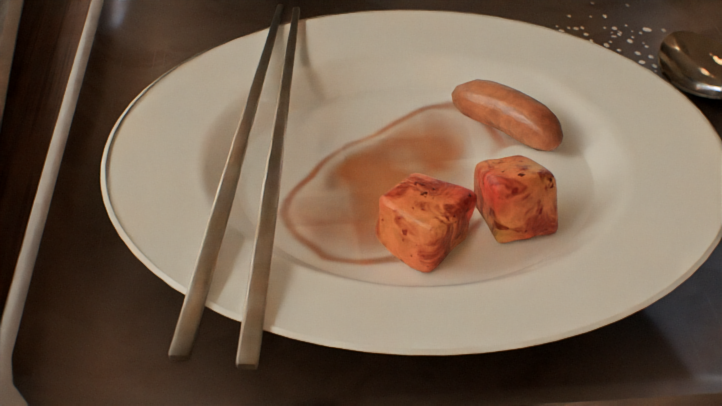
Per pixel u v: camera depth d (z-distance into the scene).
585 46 0.476
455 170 0.424
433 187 0.376
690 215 0.377
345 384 0.339
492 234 0.391
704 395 0.314
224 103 0.443
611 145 0.423
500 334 0.328
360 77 0.472
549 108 0.452
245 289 0.347
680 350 0.350
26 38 0.535
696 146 0.412
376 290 0.349
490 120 0.441
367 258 0.380
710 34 0.524
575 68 0.463
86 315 0.361
